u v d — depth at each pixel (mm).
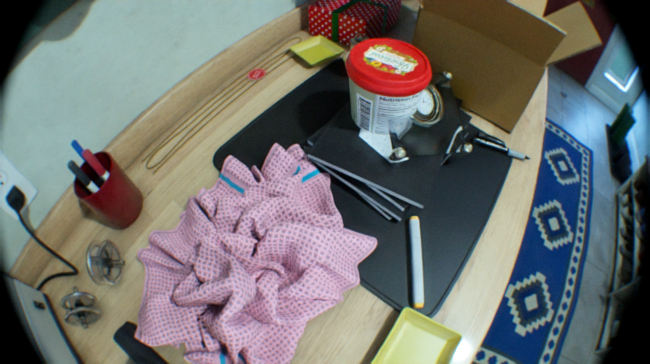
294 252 326
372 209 402
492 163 443
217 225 354
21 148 251
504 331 1042
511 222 386
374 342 308
